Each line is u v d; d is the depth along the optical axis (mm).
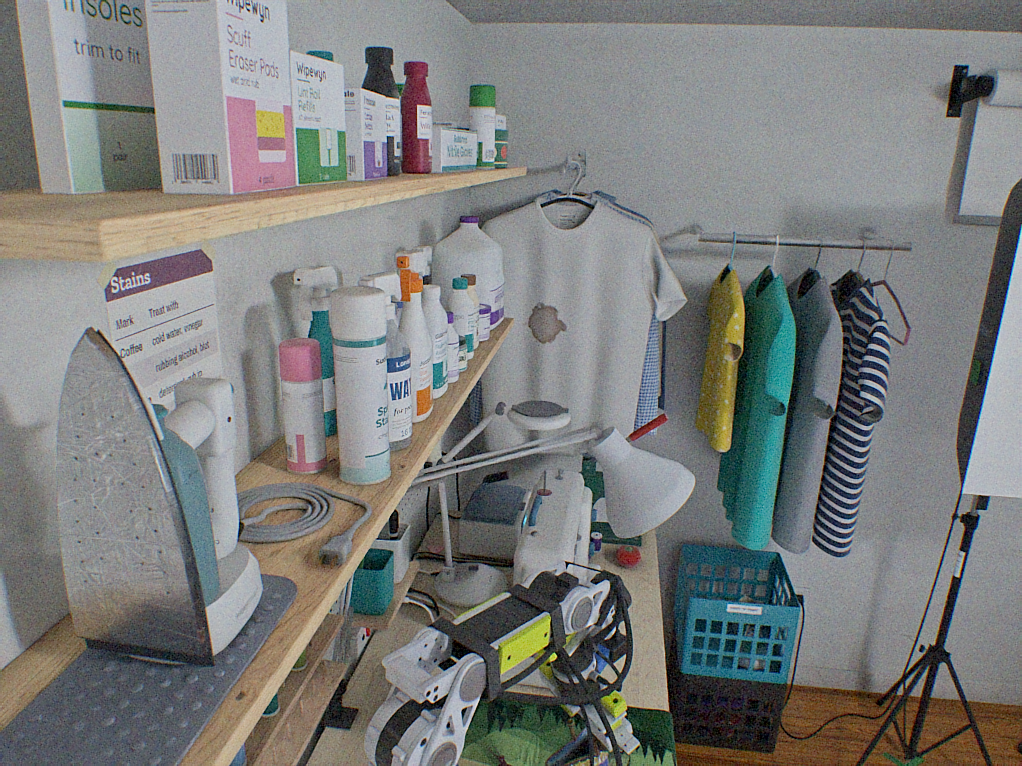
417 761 696
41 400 597
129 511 509
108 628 546
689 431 2397
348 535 766
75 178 497
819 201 2125
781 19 1914
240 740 523
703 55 2056
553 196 1960
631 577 1732
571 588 857
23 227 325
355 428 885
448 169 1134
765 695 2235
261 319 975
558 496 1491
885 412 2280
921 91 1996
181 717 522
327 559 732
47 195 483
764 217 2163
